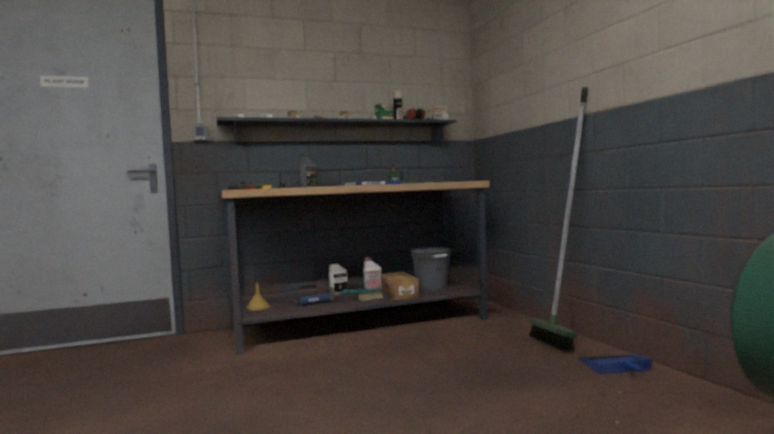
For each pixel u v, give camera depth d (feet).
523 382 6.799
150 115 9.643
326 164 10.866
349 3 10.900
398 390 6.710
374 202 11.279
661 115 7.009
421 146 11.620
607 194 8.054
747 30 5.788
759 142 5.743
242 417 6.065
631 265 7.667
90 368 8.095
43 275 9.130
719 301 6.328
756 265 4.209
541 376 6.985
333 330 9.837
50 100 9.058
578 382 6.711
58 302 9.230
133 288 9.661
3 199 8.869
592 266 8.485
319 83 10.746
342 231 11.057
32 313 9.089
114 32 9.371
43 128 9.038
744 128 5.899
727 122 6.092
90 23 9.228
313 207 10.808
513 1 10.173
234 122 9.551
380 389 6.770
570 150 8.826
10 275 8.951
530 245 10.128
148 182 9.679
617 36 7.656
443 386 6.782
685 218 6.728
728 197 6.137
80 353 8.942
